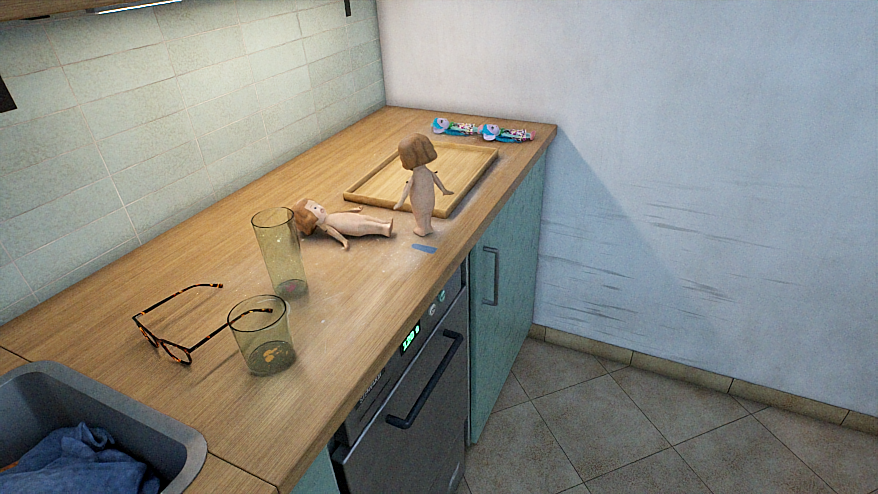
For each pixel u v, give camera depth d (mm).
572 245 1700
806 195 1308
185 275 905
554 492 1455
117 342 762
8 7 552
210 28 1039
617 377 1809
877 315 1386
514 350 1718
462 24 1470
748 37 1186
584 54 1366
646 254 1597
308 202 976
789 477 1466
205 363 717
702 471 1492
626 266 1651
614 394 1745
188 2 983
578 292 1791
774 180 1322
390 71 1657
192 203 1089
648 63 1309
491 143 1389
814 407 1611
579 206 1612
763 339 1573
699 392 1738
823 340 1490
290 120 1313
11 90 753
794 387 1613
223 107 1111
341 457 770
